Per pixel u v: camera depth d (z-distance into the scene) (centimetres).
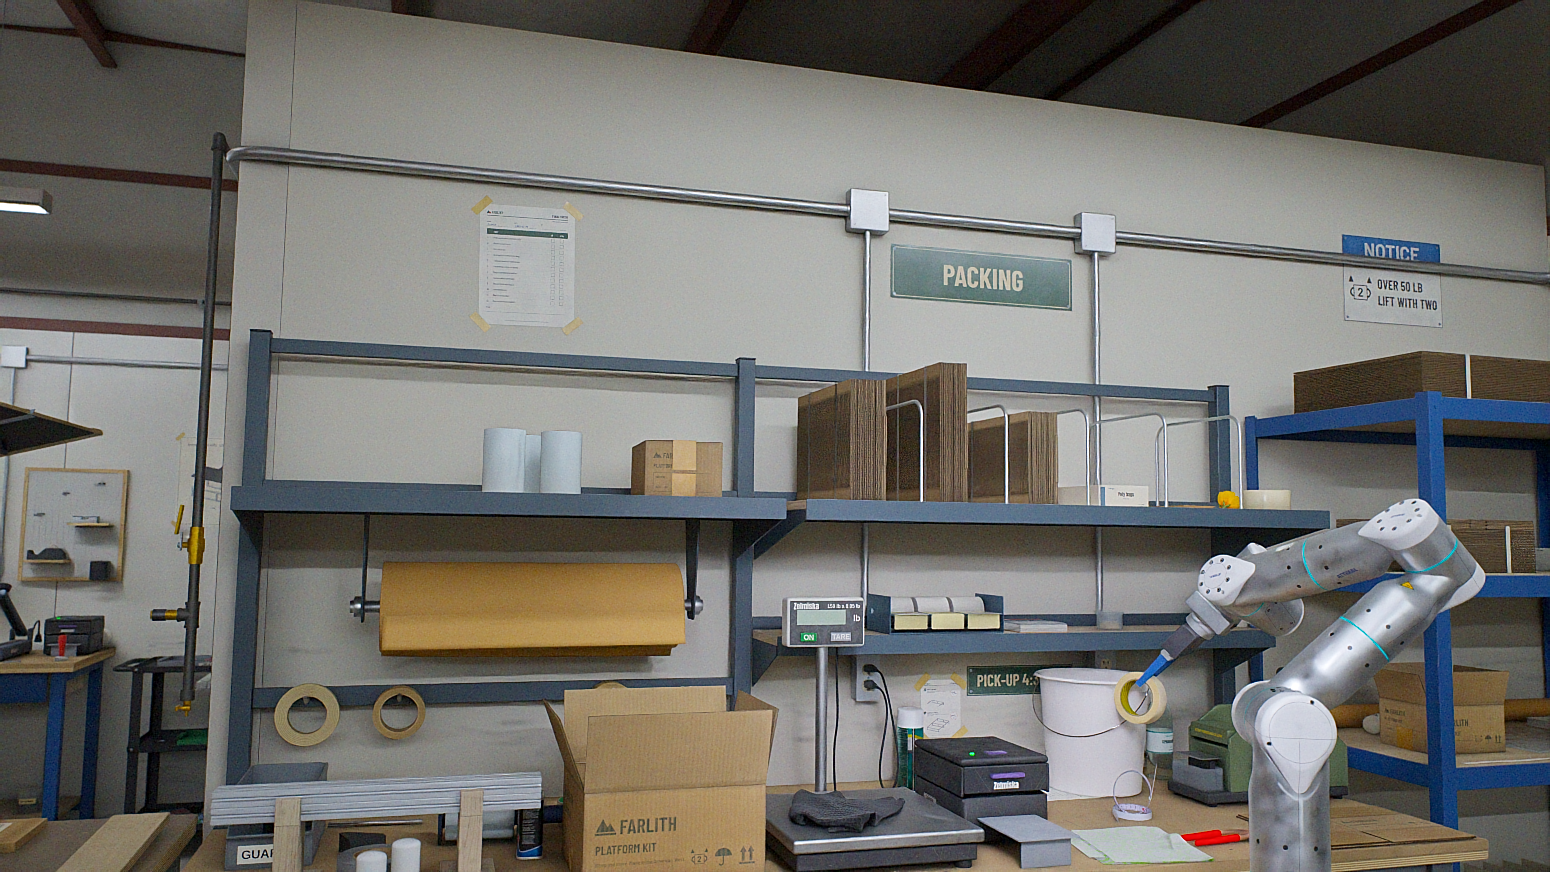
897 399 269.0
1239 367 319.4
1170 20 545.7
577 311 268.4
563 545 263.2
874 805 218.5
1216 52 513.2
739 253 280.8
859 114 292.9
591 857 188.1
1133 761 265.2
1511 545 278.5
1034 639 264.2
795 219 285.6
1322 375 298.9
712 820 194.6
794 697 275.7
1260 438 316.9
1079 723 265.0
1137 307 311.6
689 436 273.6
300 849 184.4
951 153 299.4
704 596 271.5
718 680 264.2
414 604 224.6
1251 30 491.3
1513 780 256.9
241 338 247.4
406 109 261.1
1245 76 493.9
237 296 247.8
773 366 274.1
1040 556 297.3
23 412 305.9
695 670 269.5
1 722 546.6
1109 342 308.3
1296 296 326.8
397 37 261.8
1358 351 331.4
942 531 290.1
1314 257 325.9
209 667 525.5
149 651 566.7
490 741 255.2
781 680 275.1
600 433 267.6
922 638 256.4
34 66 573.7
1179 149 319.6
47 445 371.9
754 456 277.7
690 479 233.3
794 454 280.6
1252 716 193.8
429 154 261.7
